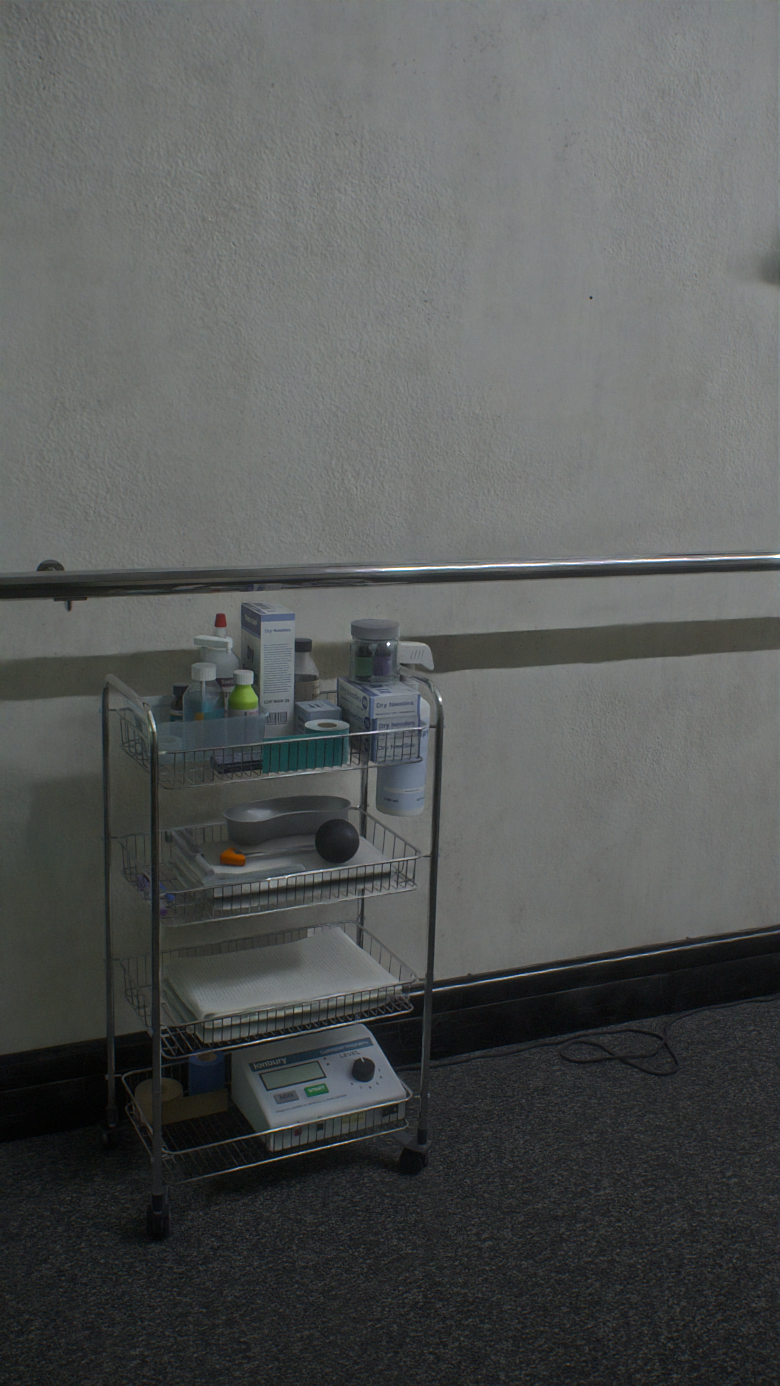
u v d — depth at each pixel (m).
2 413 1.877
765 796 2.599
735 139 2.246
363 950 2.093
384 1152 2.112
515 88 2.071
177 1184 1.878
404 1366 1.666
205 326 1.963
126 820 2.086
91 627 1.996
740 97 2.231
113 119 1.848
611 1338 1.726
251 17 1.891
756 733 2.554
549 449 2.237
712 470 2.378
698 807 2.539
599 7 2.096
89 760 2.041
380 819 2.268
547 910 2.451
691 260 2.264
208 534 2.035
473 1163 2.092
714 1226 1.959
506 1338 1.720
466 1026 2.401
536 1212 1.976
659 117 2.180
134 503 1.980
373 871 1.902
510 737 2.335
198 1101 2.030
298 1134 1.955
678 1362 1.689
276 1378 1.639
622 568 2.160
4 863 2.024
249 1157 2.087
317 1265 1.845
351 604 2.157
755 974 2.657
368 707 1.860
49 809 2.033
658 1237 1.930
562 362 2.210
